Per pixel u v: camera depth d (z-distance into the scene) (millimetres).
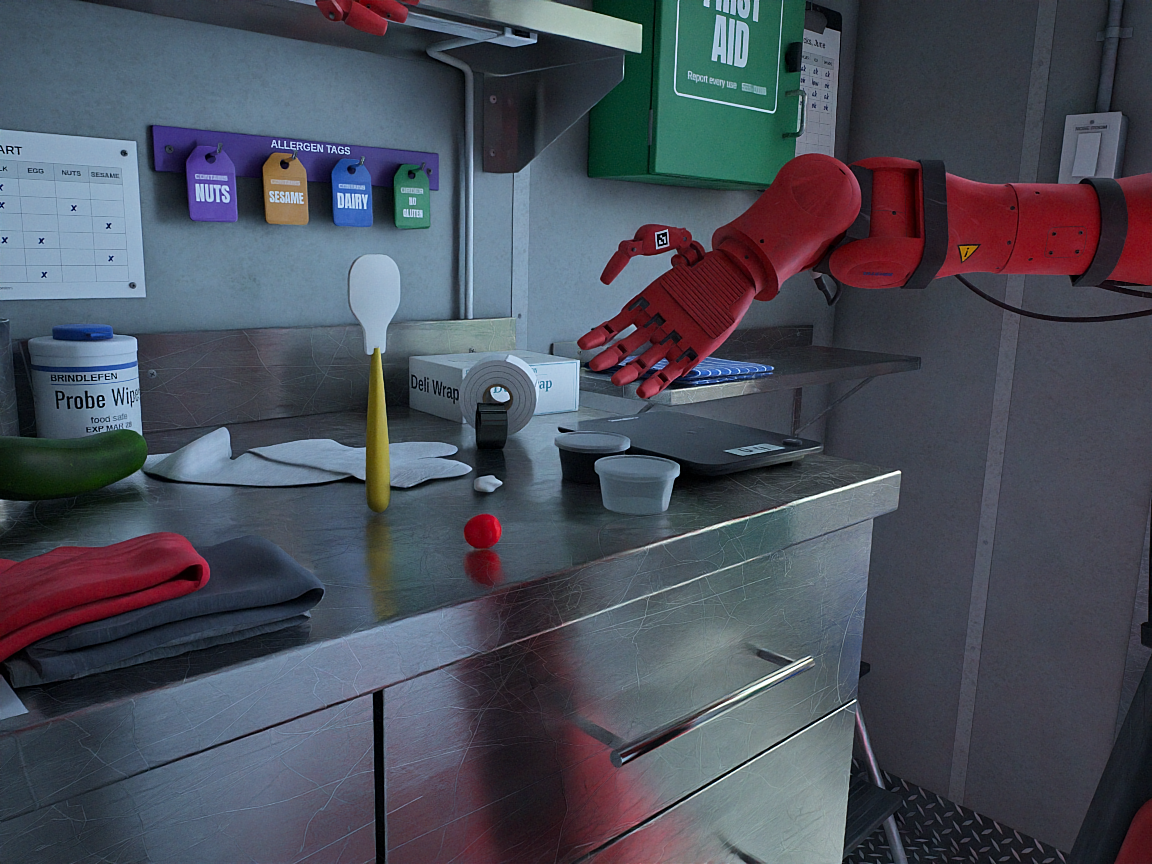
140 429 862
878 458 1796
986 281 1610
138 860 450
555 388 1113
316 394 1071
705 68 1270
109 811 436
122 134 906
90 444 712
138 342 928
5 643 427
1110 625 1530
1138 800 517
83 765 402
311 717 503
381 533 648
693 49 1248
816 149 1656
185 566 477
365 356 1107
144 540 532
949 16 1604
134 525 651
